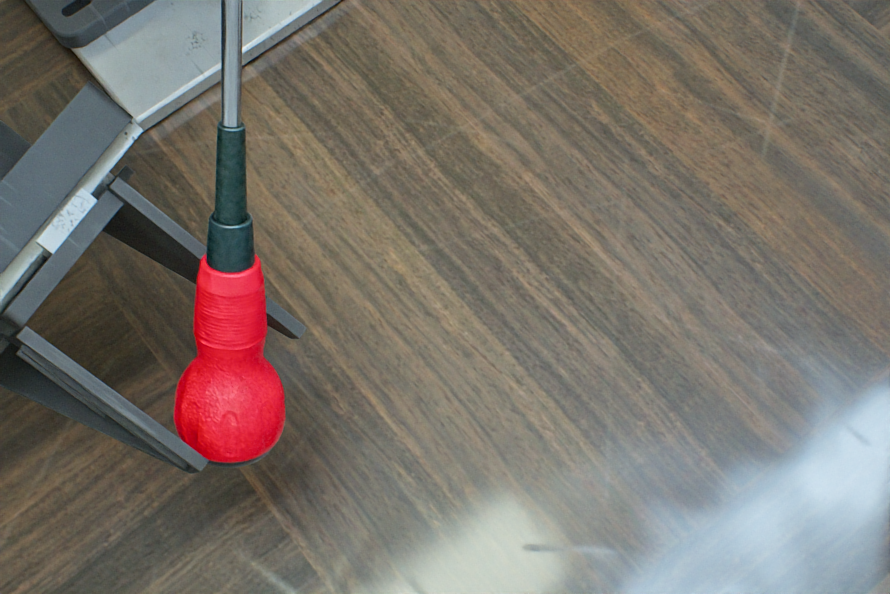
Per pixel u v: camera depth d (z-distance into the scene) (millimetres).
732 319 490
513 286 503
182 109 551
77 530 472
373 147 536
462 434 478
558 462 470
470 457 473
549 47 552
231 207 361
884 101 528
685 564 451
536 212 517
